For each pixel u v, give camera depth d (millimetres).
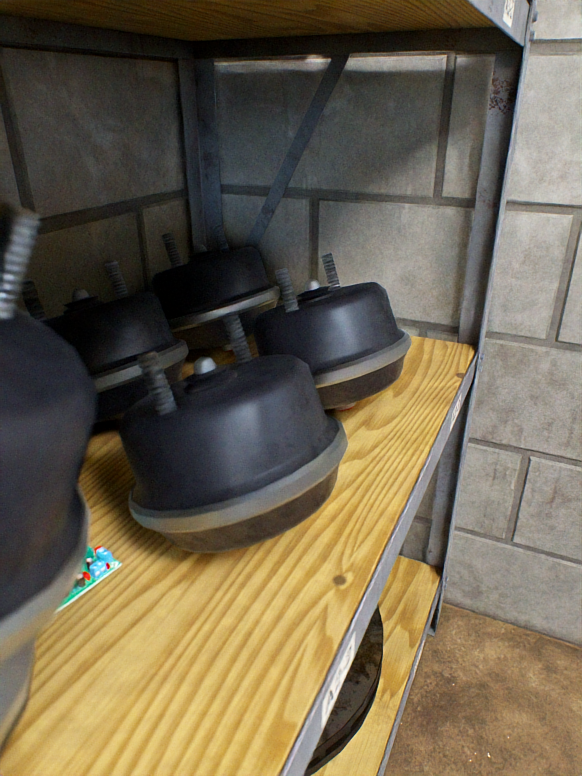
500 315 894
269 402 404
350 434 645
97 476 573
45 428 178
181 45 850
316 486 422
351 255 956
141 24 676
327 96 827
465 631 1127
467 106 792
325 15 609
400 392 738
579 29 706
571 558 1023
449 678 1035
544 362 895
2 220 228
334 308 590
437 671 1048
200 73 889
